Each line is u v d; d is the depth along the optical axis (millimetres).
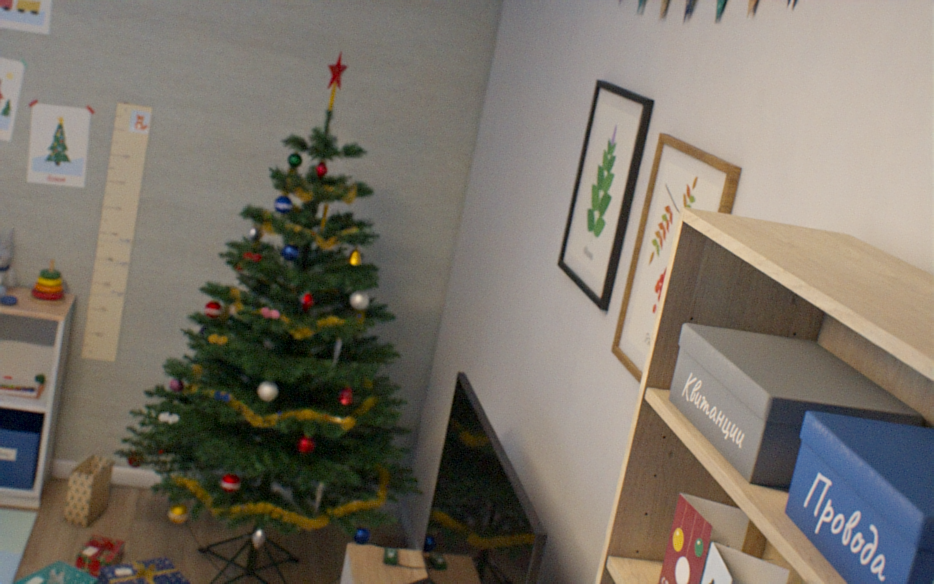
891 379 1669
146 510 4633
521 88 4144
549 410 3283
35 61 4444
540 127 3824
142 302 4677
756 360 1666
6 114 4466
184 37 4500
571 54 3608
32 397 4448
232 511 3800
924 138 1751
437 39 4630
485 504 2915
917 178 1752
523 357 3610
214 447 3899
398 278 4798
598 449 2866
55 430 4688
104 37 4460
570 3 3706
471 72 4673
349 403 4070
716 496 1910
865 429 1416
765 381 1572
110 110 4516
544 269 3537
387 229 4752
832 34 2065
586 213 3196
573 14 3654
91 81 4485
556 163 3586
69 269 4613
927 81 1765
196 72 4531
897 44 1860
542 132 3792
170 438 3871
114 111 4518
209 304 4045
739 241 1613
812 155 2068
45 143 4506
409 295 4818
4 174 4510
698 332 1759
